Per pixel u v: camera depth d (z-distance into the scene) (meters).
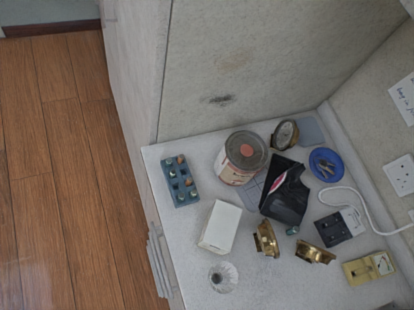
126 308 1.379
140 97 0.751
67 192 1.532
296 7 0.498
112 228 1.506
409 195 0.731
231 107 0.751
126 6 0.646
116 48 1.014
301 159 0.865
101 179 1.593
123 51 0.860
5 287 1.319
